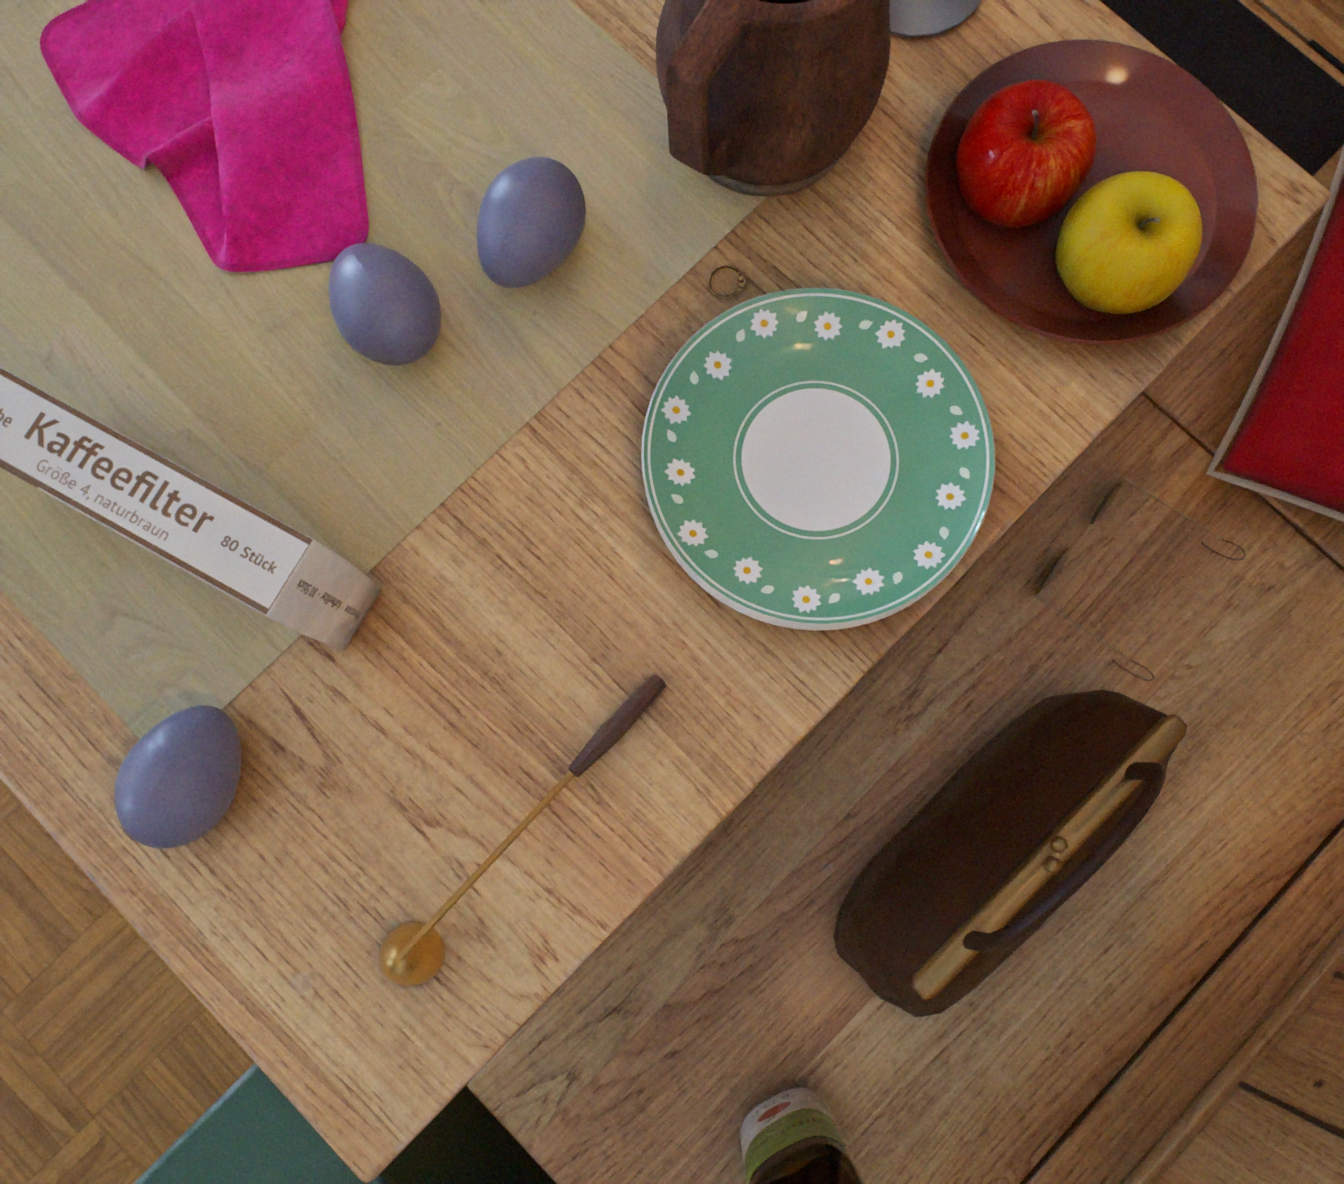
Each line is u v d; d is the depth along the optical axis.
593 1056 0.960
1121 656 1.014
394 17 0.791
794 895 0.981
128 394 0.746
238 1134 0.866
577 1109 0.953
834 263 0.759
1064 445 0.737
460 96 0.781
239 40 0.780
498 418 0.742
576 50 0.786
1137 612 1.021
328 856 0.696
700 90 0.601
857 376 0.722
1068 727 0.882
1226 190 0.753
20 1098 1.392
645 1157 0.946
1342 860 0.983
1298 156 1.094
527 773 0.703
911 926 0.829
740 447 0.715
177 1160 0.863
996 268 0.750
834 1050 0.959
